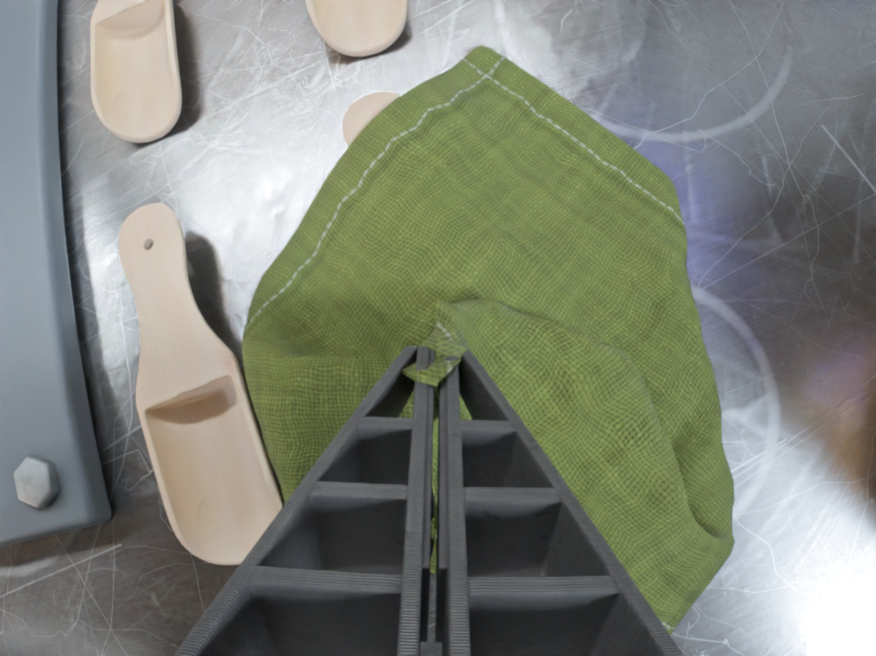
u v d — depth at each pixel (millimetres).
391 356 141
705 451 136
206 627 57
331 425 132
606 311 144
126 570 148
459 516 74
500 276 140
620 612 64
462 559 67
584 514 74
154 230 152
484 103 162
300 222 158
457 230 143
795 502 138
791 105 159
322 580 64
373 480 97
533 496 78
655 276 143
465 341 117
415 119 151
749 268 151
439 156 150
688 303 140
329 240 153
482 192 150
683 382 138
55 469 143
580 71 167
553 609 65
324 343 149
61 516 141
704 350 139
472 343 126
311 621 68
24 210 160
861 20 164
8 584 149
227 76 176
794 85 161
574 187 157
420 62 171
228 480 149
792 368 145
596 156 159
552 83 166
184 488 144
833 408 142
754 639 132
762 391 144
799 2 167
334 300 151
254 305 155
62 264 162
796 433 141
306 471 132
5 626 147
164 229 152
